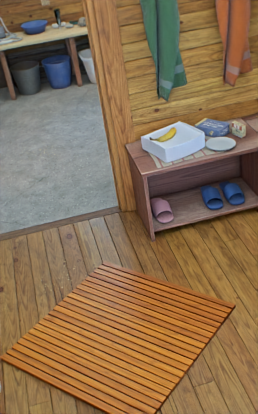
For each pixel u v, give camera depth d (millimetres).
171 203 3396
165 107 3203
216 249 3084
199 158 2991
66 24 5471
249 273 2885
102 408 2273
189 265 2996
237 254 3026
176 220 3238
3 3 5298
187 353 2462
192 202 3377
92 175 3954
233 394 2278
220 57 3127
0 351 2634
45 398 2374
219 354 2461
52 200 3733
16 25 5432
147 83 3098
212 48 3087
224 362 2421
